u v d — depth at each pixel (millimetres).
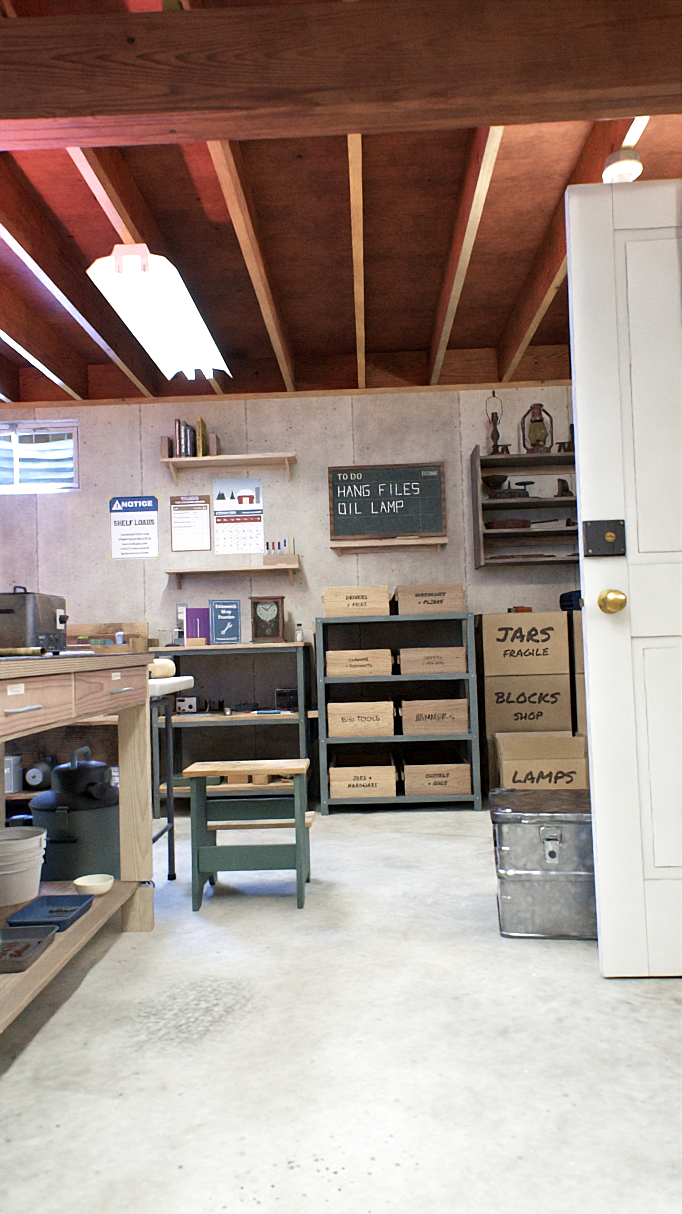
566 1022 1882
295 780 2771
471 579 4796
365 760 4713
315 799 4652
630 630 2132
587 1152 1415
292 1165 1403
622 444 2159
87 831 2811
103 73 1961
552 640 4417
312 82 1945
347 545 4741
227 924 2612
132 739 2597
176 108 1953
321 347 4847
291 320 4432
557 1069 1682
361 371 4560
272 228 3458
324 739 4225
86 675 2052
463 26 1939
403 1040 1820
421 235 3559
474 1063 1714
